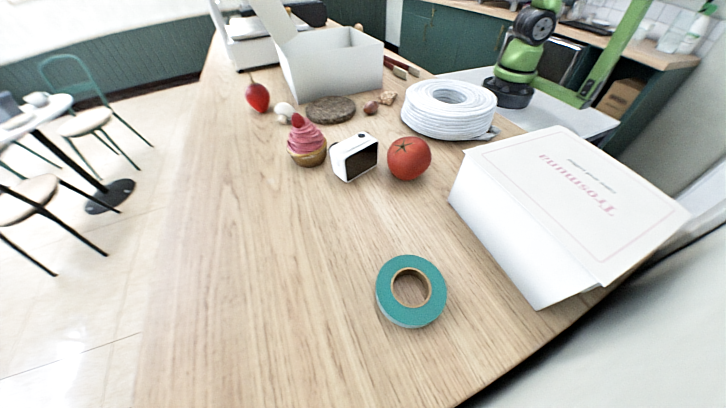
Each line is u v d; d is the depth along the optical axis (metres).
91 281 1.165
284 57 0.448
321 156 0.341
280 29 0.377
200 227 0.278
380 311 0.208
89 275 1.189
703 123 1.029
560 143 0.242
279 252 0.252
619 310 0.186
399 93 0.520
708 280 0.115
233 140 0.407
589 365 0.130
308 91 0.480
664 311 0.126
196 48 3.060
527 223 0.186
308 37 0.576
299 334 0.197
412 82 0.564
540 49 0.567
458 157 0.357
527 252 0.194
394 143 0.304
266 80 0.603
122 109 2.694
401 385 0.170
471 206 0.252
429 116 0.358
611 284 0.214
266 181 0.331
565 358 0.165
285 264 0.242
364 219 0.280
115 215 1.491
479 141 0.385
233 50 0.598
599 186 0.196
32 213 0.972
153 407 0.160
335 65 0.462
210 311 0.211
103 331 0.993
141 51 2.812
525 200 0.187
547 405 0.117
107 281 1.166
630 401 0.077
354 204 0.296
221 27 0.641
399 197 0.303
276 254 0.251
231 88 0.577
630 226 0.165
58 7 2.149
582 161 0.220
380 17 3.720
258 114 0.471
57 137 2.327
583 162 0.219
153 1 2.524
